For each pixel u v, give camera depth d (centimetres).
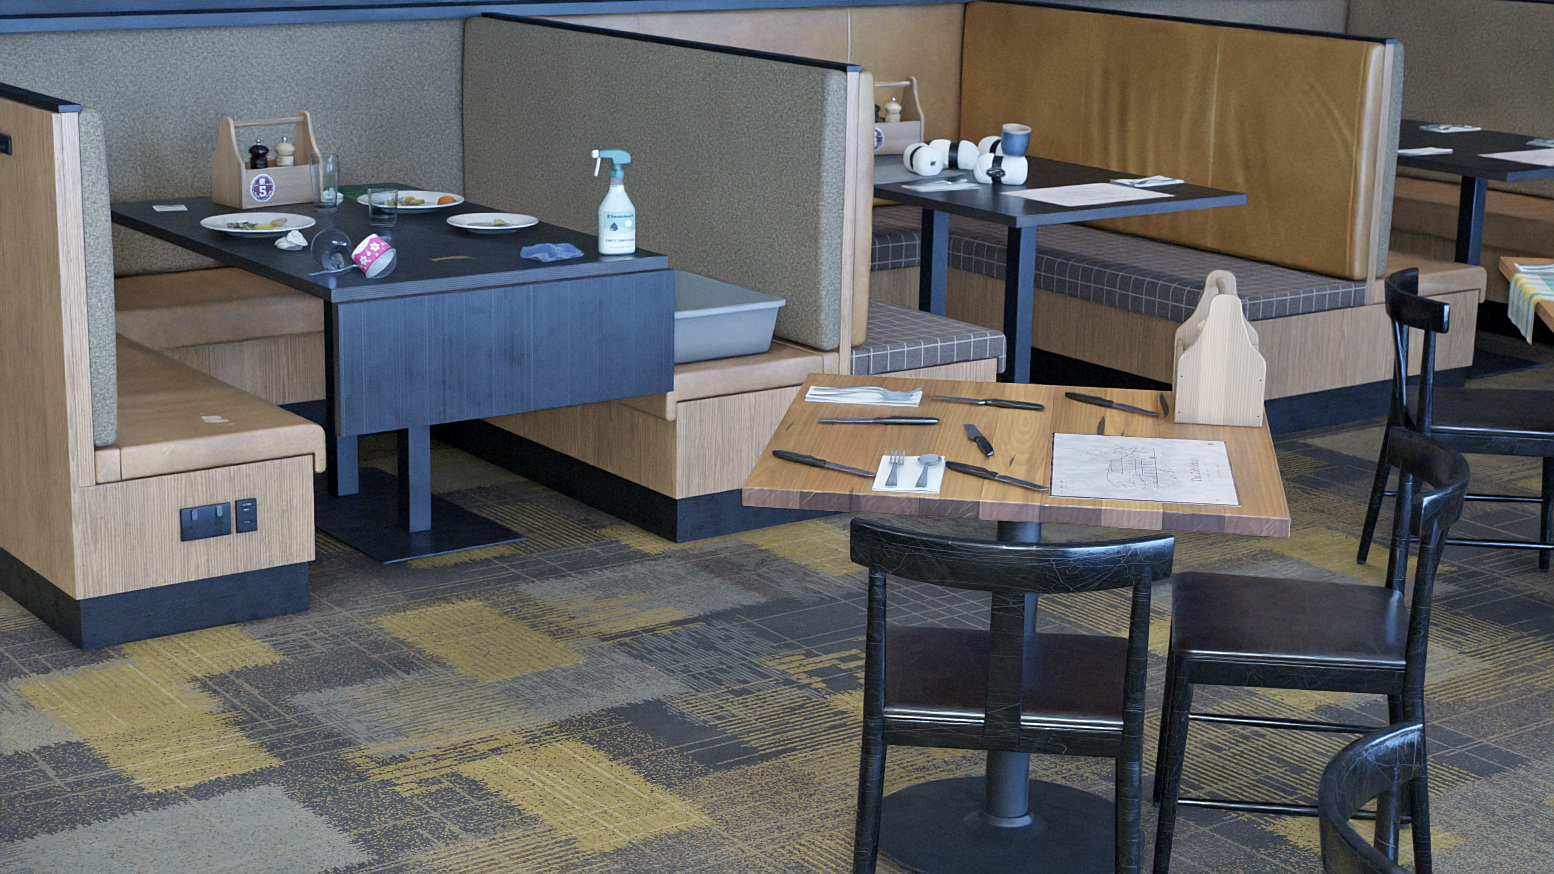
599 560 602.5
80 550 523.5
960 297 828.3
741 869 426.5
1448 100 957.1
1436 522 394.2
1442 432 561.6
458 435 704.4
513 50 736.7
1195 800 411.0
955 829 438.5
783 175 633.1
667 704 505.4
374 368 549.9
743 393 619.2
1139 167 813.6
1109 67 819.5
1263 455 415.1
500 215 635.5
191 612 543.1
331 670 521.2
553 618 558.1
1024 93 854.4
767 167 638.3
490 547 611.3
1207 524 379.7
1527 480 696.0
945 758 479.3
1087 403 450.0
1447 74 955.8
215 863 424.5
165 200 661.4
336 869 423.1
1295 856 436.8
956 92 882.3
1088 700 377.1
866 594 580.3
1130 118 813.7
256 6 731.7
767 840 438.9
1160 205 695.4
